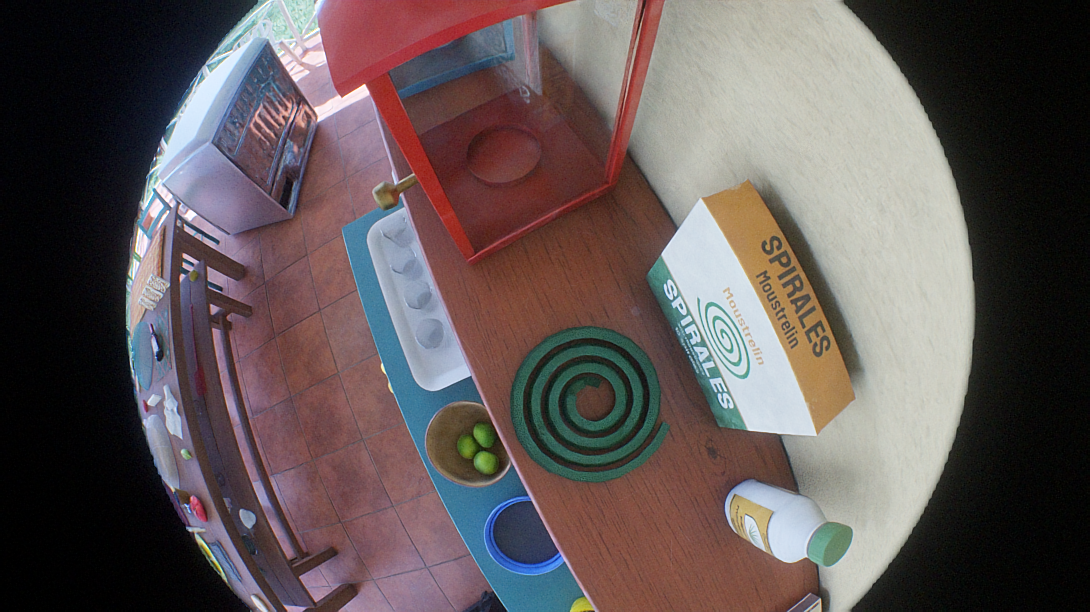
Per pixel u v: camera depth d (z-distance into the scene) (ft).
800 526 0.528
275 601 2.623
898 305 0.380
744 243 0.538
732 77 0.516
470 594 4.697
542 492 0.845
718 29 0.468
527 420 0.883
